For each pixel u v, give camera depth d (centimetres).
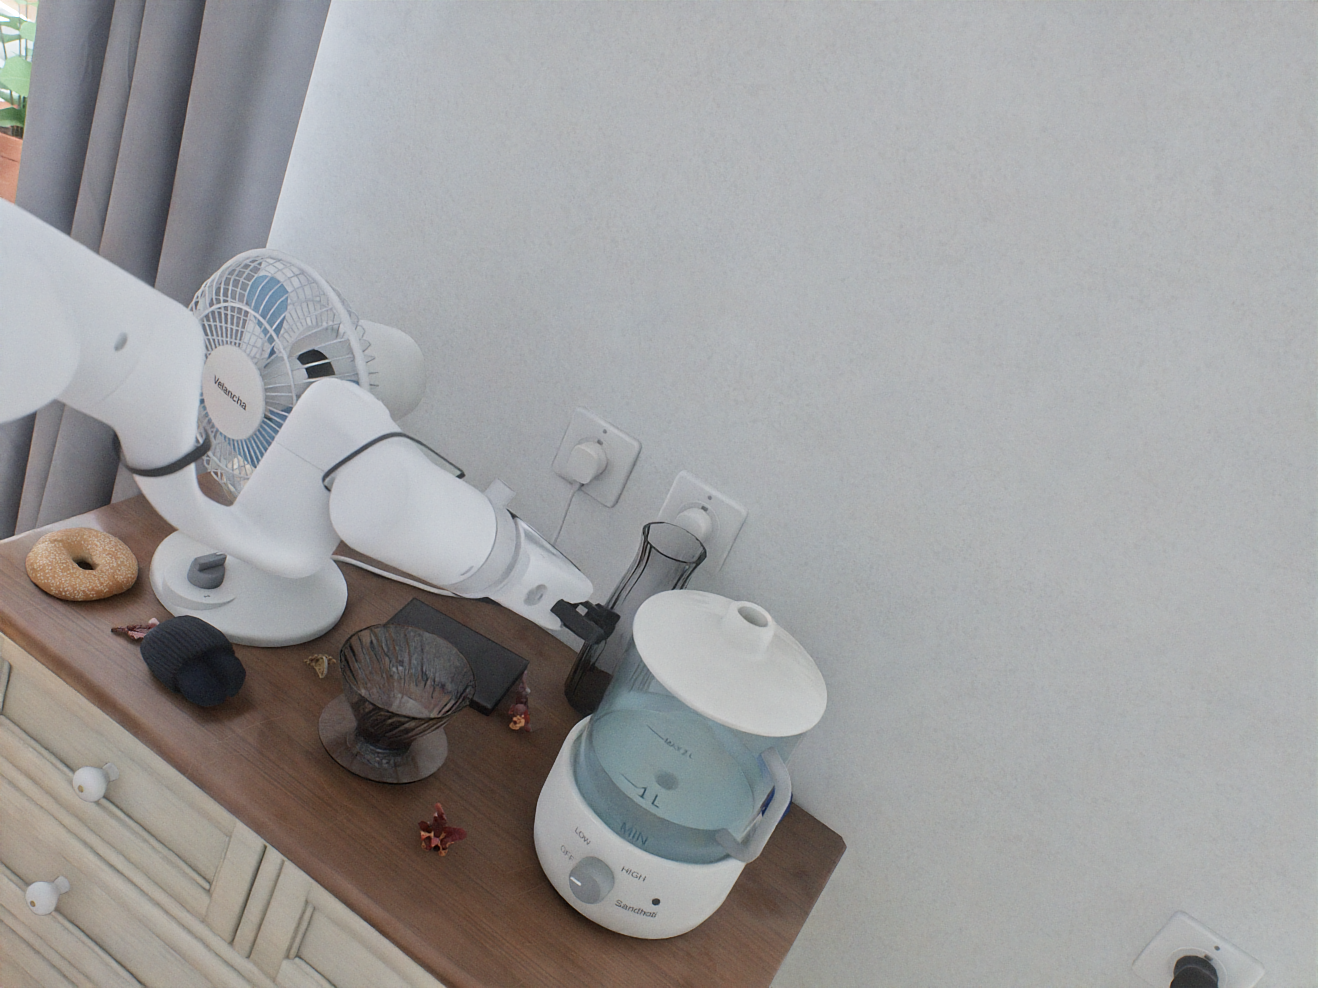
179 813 104.6
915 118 102.5
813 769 123.9
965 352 105.9
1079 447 103.8
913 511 111.8
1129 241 97.8
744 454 117.9
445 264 127.3
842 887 126.2
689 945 101.7
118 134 118.5
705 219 113.2
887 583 114.9
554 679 124.5
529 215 121.3
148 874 107.4
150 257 123.7
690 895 96.8
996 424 106.4
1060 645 109.1
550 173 119.0
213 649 102.2
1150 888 111.6
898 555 113.6
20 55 159.7
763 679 92.6
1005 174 100.6
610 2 111.7
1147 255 97.5
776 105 107.4
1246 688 103.2
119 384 69.9
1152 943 112.1
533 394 126.8
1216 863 108.3
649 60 111.5
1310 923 106.2
